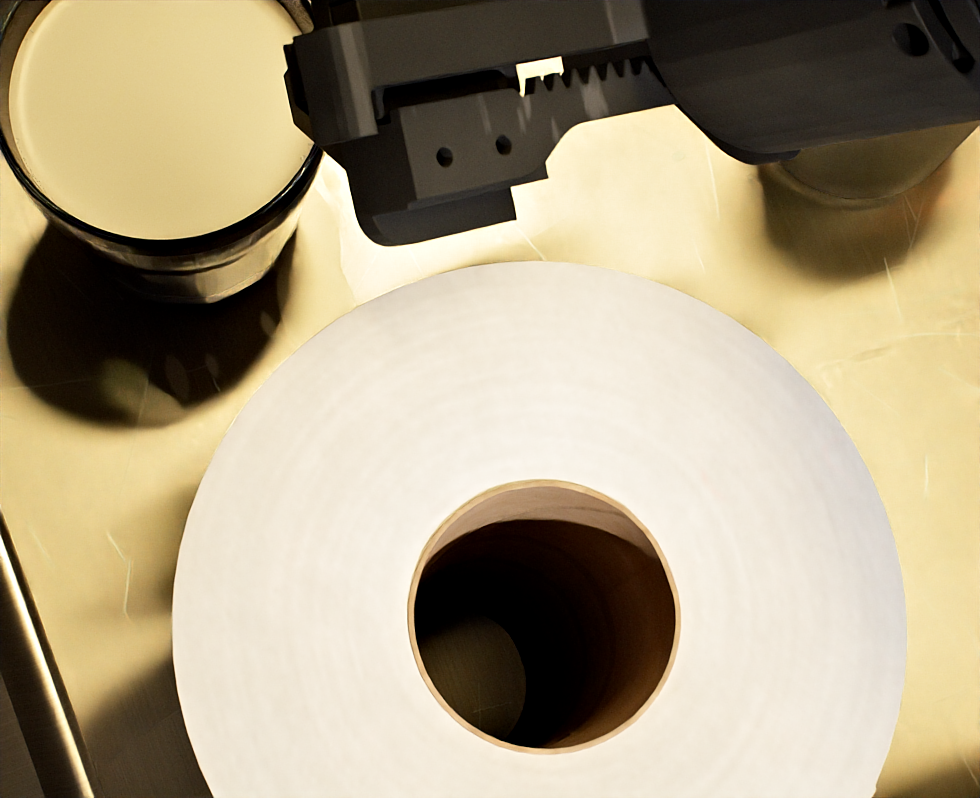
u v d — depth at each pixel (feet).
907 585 1.859
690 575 1.075
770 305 1.904
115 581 1.798
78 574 1.796
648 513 1.081
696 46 1.021
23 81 1.587
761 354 1.104
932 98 0.952
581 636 1.426
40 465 1.813
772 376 1.102
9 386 1.826
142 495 1.816
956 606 1.859
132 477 1.818
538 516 1.192
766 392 1.100
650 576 1.116
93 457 1.819
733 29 0.996
